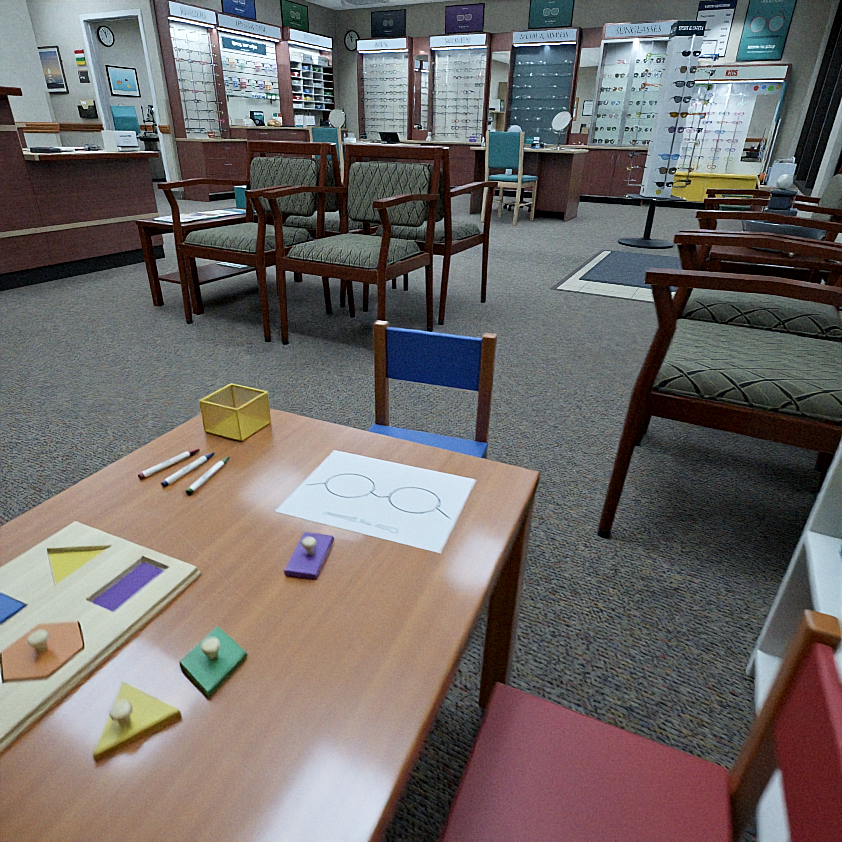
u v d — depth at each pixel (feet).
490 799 1.921
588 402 6.959
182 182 8.649
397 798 1.357
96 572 1.907
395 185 8.460
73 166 11.609
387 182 8.511
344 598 1.867
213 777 1.345
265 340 8.673
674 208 25.935
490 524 2.235
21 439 5.872
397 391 7.139
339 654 1.668
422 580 1.949
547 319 10.035
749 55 23.646
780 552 4.506
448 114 30.274
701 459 5.782
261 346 8.508
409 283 12.200
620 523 4.801
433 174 8.224
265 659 1.647
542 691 3.340
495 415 6.588
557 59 26.894
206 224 9.542
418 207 8.373
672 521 4.841
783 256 6.759
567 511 4.939
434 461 2.653
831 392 3.701
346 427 2.938
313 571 1.941
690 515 4.923
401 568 2.000
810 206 7.577
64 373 7.442
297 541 2.120
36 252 11.353
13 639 1.653
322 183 9.053
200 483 2.419
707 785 1.977
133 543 2.042
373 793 1.320
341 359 8.093
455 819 1.863
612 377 7.692
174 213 8.707
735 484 5.377
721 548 4.535
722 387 3.916
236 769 1.363
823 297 3.242
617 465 4.315
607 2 25.207
